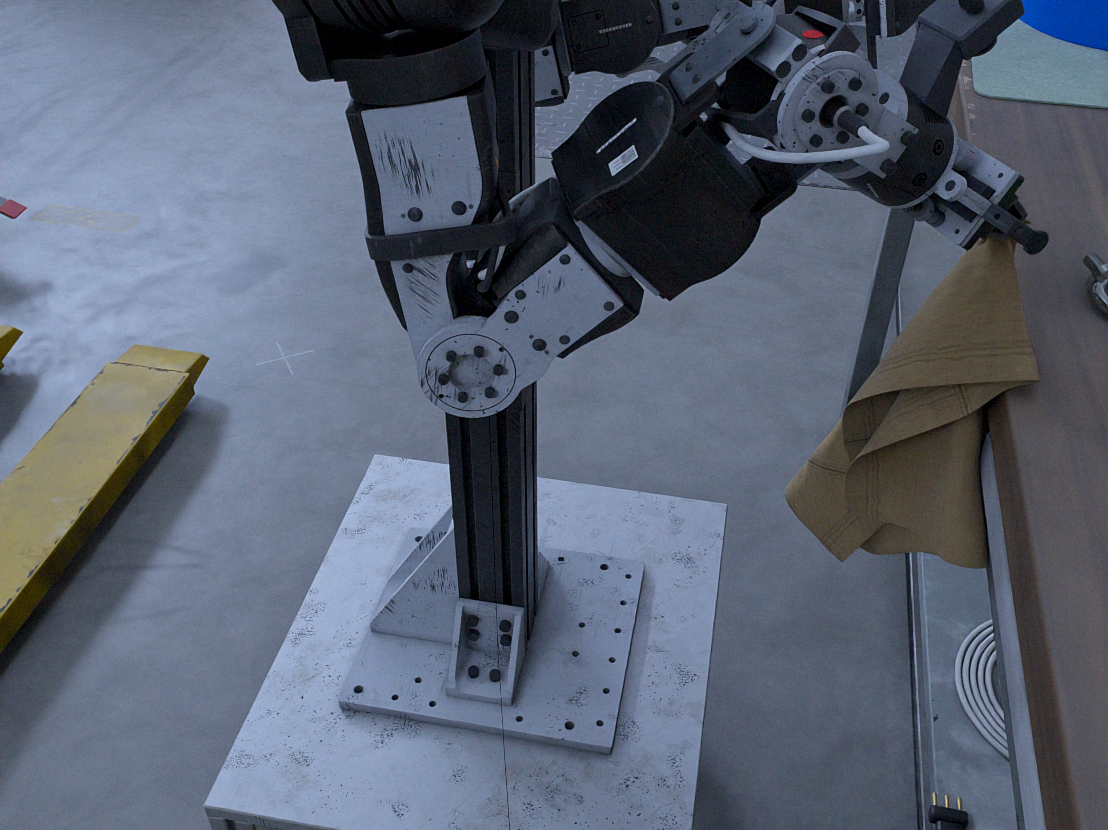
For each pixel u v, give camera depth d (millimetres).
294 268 2419
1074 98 991
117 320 2261
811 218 2610
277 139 2888
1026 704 565
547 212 557
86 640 1641
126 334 2225
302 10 494
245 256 2453
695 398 2091
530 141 748
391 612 1028
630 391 2105
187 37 3395
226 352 2183
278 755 962
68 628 1658
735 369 2161
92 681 1586
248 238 2512
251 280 2381
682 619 1081
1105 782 473
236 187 2690
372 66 506
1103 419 656
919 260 2473
